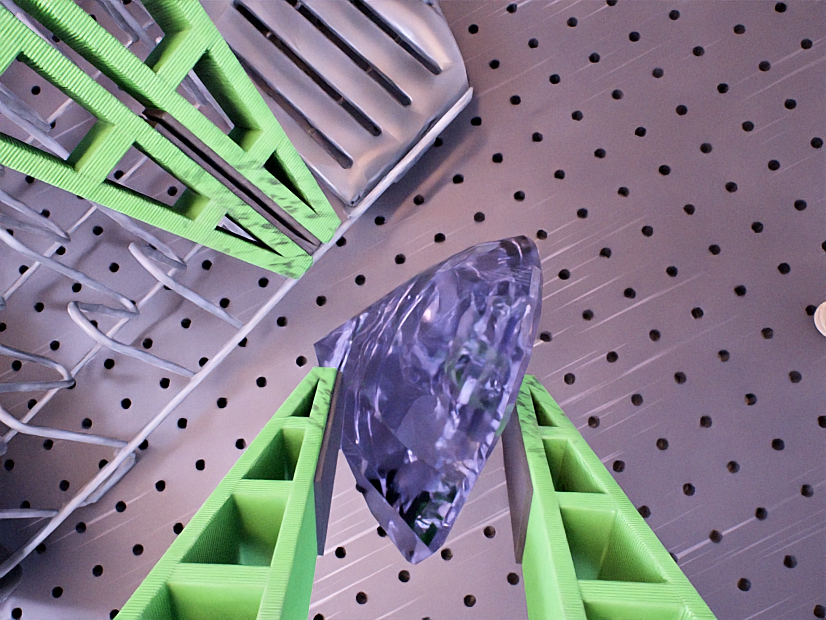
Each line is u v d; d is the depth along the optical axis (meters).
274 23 0.395
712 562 0.354
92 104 0.086
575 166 0.393
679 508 0.360
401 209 0.401
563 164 0.394
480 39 0.412
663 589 0.081
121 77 0.091
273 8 0.396
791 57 0.389
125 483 0.395
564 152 0.395
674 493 0.361
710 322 0.372
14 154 0.083
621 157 0.391
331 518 0.379
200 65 0.100
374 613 0.369
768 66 0.392
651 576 0.085
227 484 0.095
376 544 0.374
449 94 0.375
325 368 0.124
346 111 0.383
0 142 0.082
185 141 0.099
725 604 0.351
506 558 0.366
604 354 0.376
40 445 0.404
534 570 0.094
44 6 0.081
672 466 0.363
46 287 0.418
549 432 0.108
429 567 0.369
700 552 0.356
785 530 0.353
